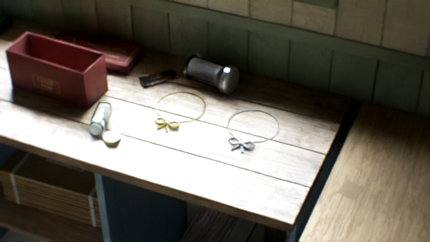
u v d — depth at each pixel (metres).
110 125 1.889
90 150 1.814
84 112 1.932
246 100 1.971
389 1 1.780
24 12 2.296
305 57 1.973
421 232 1.593
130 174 1.746
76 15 2.215
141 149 1.816
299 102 1.961
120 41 2.139
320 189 1.842
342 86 1.976
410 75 1.873
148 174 1.746
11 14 2.325
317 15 1.885
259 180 1.728
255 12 1.955
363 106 1.947
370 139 1.841
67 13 2.225
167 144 1.830
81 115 1.922
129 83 2.032
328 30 1.897
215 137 1.850
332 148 1.863
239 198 1.682
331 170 1.929
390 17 1.804
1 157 2.292
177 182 1.724
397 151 1.805
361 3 1.814
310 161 1.778
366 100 1.970
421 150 1.807
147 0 2.068
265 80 2.040
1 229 2.386
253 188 1.707
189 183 1.721
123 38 2.193
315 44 1.929
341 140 1.962
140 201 2.107
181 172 1.751
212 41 2.067
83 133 1.865
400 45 1.836
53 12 2.246
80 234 2.133
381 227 1.607
